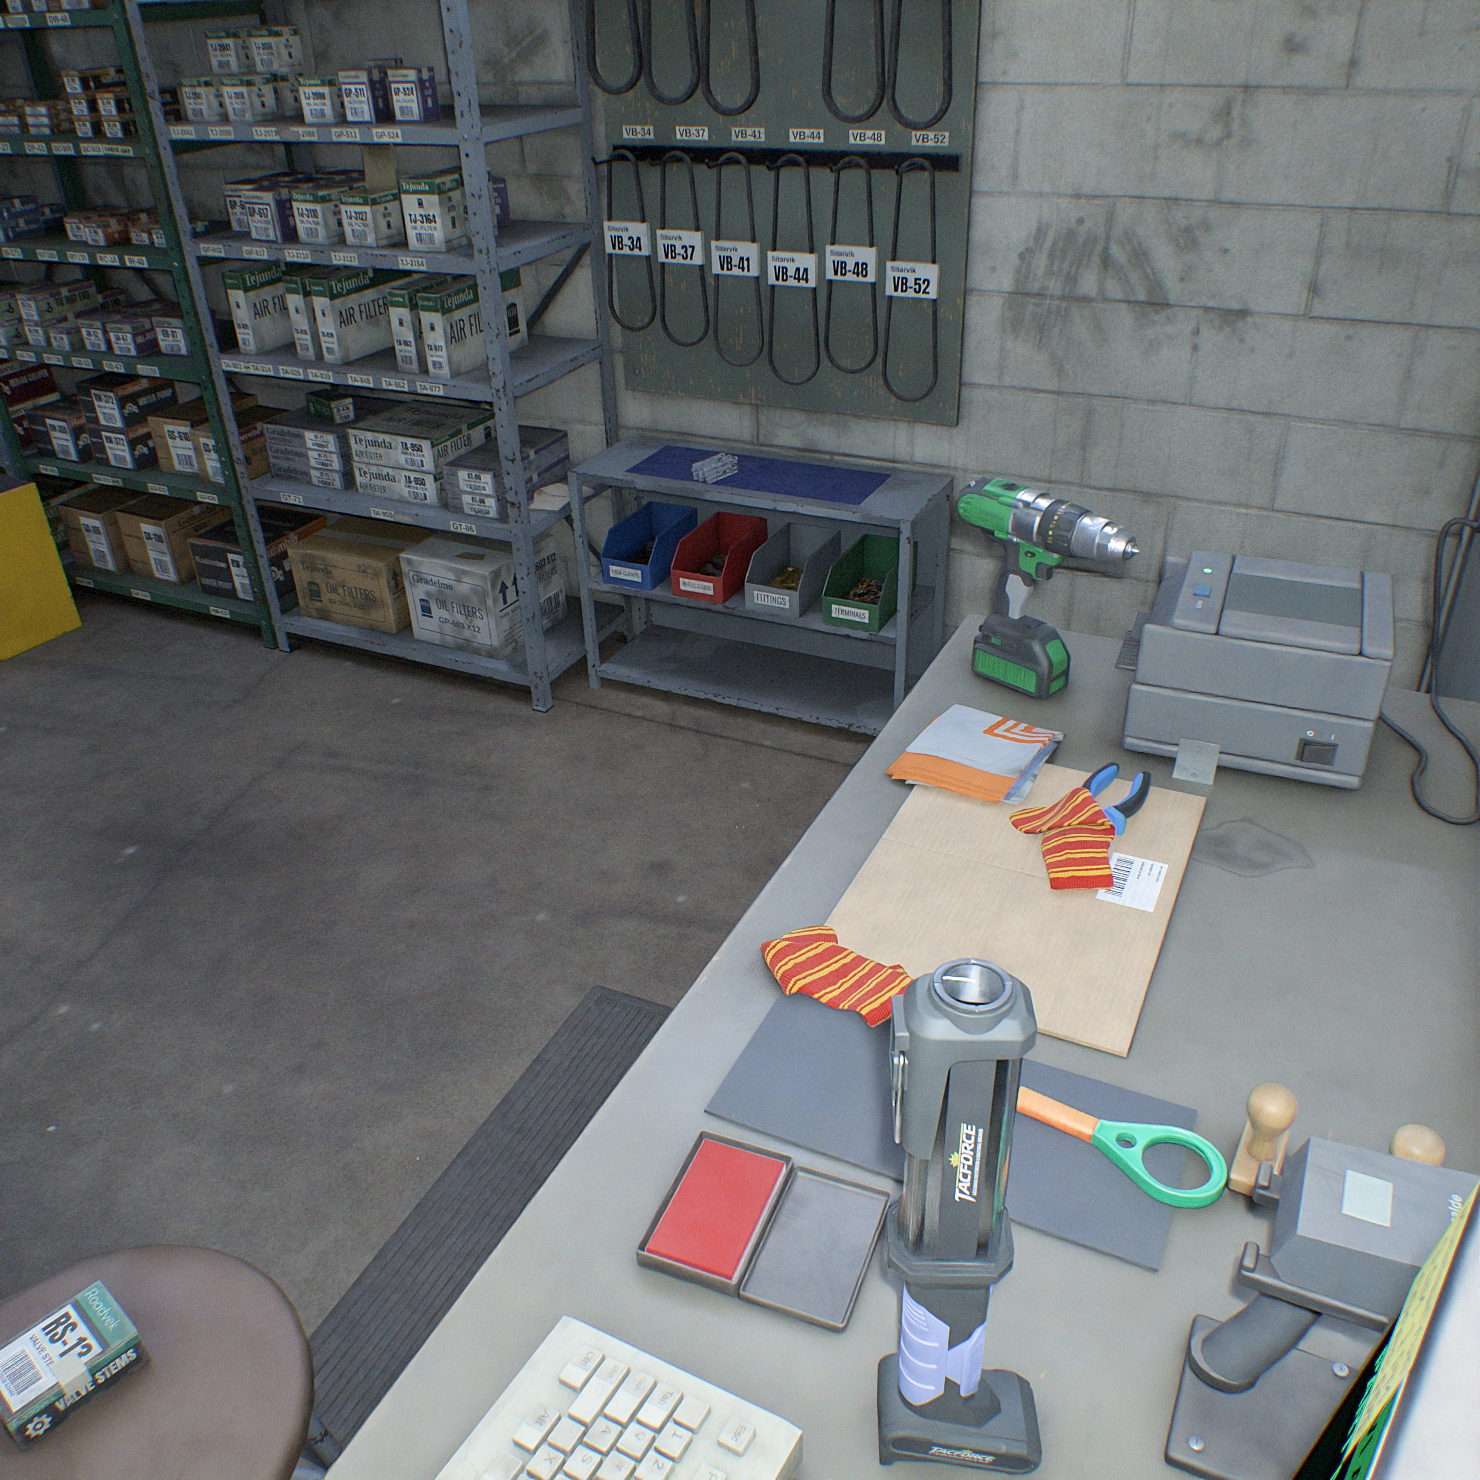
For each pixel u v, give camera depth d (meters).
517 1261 0.846
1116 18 2.404
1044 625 1.461
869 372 2.952
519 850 2.800
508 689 3.424
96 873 2.775
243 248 3.004
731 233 2.934
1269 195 2.436
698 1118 0.947
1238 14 2.315
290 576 3.741
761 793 2.961
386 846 2.828
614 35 2.827
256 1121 2.159
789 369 3.037
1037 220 2.646
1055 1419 0.742
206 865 2.788
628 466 3.117
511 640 3.367
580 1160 0.917
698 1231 0.846
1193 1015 1.021
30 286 3.588
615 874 2.716
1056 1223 0.854
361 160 3.300
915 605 3.062
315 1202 2.012
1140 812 1.254
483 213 2.677
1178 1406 0.735
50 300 3.527
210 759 3.166
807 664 3.364
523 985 2.429
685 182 2.923
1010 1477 0.715
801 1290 0.818
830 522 3.189
